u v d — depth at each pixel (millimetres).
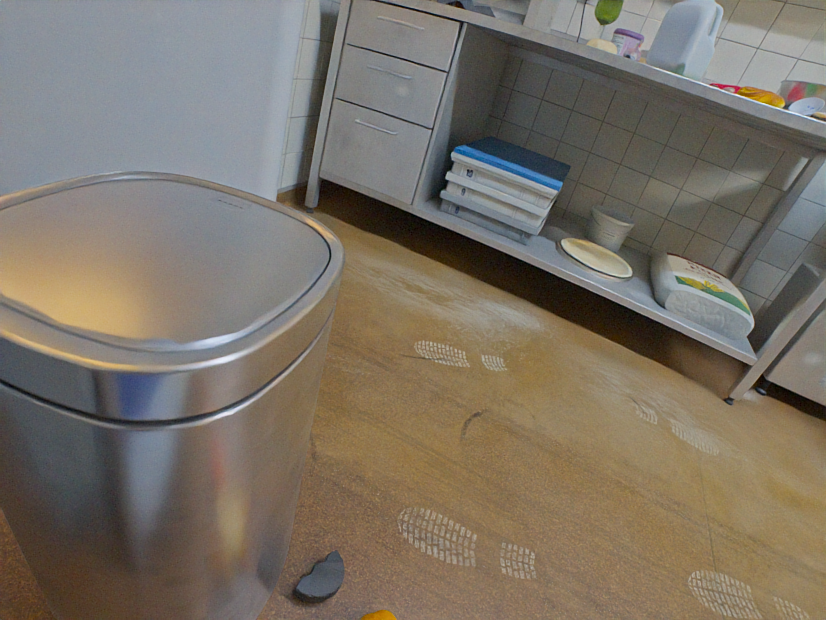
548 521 955
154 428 299
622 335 1788
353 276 1627
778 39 1612
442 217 1757
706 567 939
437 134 1643
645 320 1975
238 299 359
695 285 1557
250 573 517
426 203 1851
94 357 269
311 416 535
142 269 357
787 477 1283
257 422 365
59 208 407
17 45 732
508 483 1020
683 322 1539
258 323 345
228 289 365
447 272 1843
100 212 417
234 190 538
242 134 930
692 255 2063
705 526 1041
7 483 372
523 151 2029
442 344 1415
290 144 1851
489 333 1538
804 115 1168
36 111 795
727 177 1869
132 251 374
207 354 300
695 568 931
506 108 2158
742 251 1959
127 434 295
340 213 2081
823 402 1585
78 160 866
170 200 474
